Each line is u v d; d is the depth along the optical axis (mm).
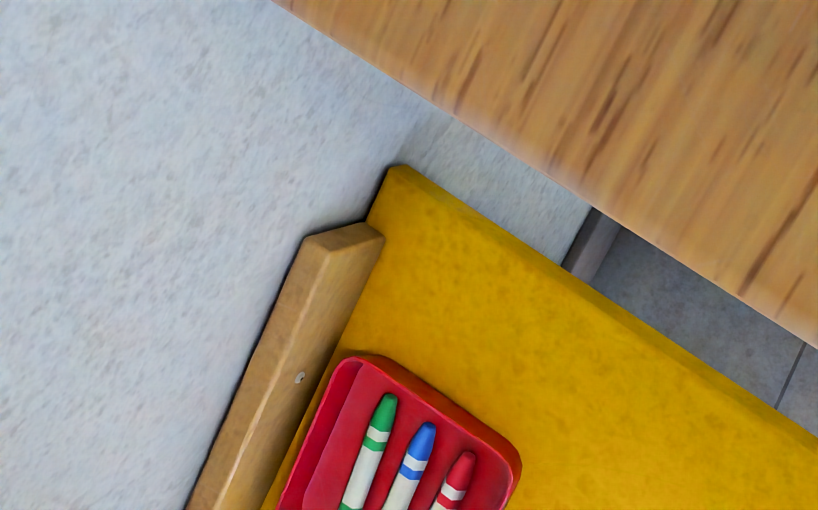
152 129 430
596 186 130
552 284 574
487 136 137
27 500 504
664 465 561
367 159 592
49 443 493
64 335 458
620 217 130
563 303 572
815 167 119
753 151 121
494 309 591
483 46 134
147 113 423
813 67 117
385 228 614
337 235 588
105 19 378
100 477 547
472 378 603
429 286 607
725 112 122
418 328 614
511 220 840
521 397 591
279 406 618
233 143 481
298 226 570
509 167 774
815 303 121
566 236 988
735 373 1052
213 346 567
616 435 570
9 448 471
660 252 1067
